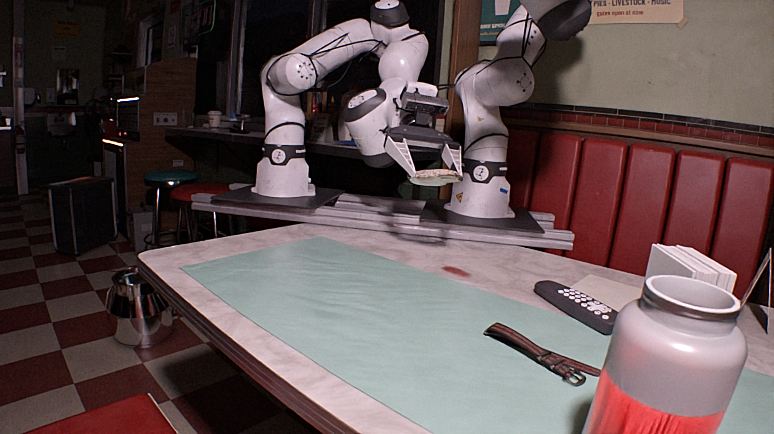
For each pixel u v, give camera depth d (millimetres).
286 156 1079
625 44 1204
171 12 3419
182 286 591
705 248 1013
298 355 446
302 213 1032
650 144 1158
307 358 442
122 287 1590
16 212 3429
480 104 1021
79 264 2411
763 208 906
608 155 1192
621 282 738
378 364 441
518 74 889
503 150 1004
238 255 750
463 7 1402
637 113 1211
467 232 975
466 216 1017
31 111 4675
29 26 4397
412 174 692
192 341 1745
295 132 1084
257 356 435
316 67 1010
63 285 2071
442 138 792
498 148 994
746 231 937
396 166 1884
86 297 1983
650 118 1186
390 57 1007
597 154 1213
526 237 955
